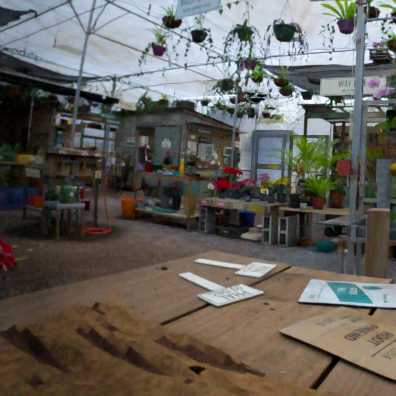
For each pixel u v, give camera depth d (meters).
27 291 1.881
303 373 0.201
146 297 0.293
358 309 0.320
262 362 0.210
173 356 0.163
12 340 0.152
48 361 0.141
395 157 10.086
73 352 0.147
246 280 0.385
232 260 0.467
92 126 12.412
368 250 0.682
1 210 4.355
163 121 9.767
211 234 4.802
